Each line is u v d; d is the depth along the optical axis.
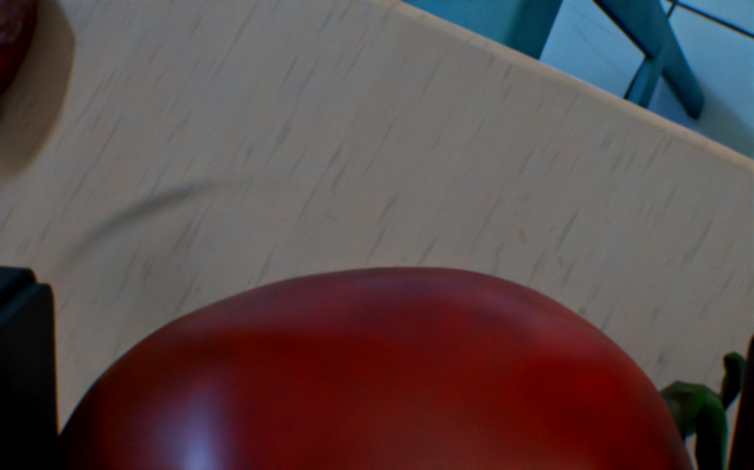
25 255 0.210
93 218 0.207
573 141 0.185
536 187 0.185
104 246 0.205
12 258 0.210
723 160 0.177
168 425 0.091
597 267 0.180
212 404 0.091
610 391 0.103
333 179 0.195
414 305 0.102
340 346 0.095
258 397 0.091
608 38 0.941
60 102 0.213
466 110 0.190
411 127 0.193
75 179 0.209
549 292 0.181
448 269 0.114
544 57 0.954
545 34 0.524
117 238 0.205
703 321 0.174
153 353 0.099
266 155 0.199
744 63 0.905
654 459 0.102
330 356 0.093
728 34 0.913
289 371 0.092
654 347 0.175
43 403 0.106
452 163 0.190
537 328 0.104
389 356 0.094
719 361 0.172
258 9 0.205
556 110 0.186
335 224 0.193
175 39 0.209
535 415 0.095
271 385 0.091
